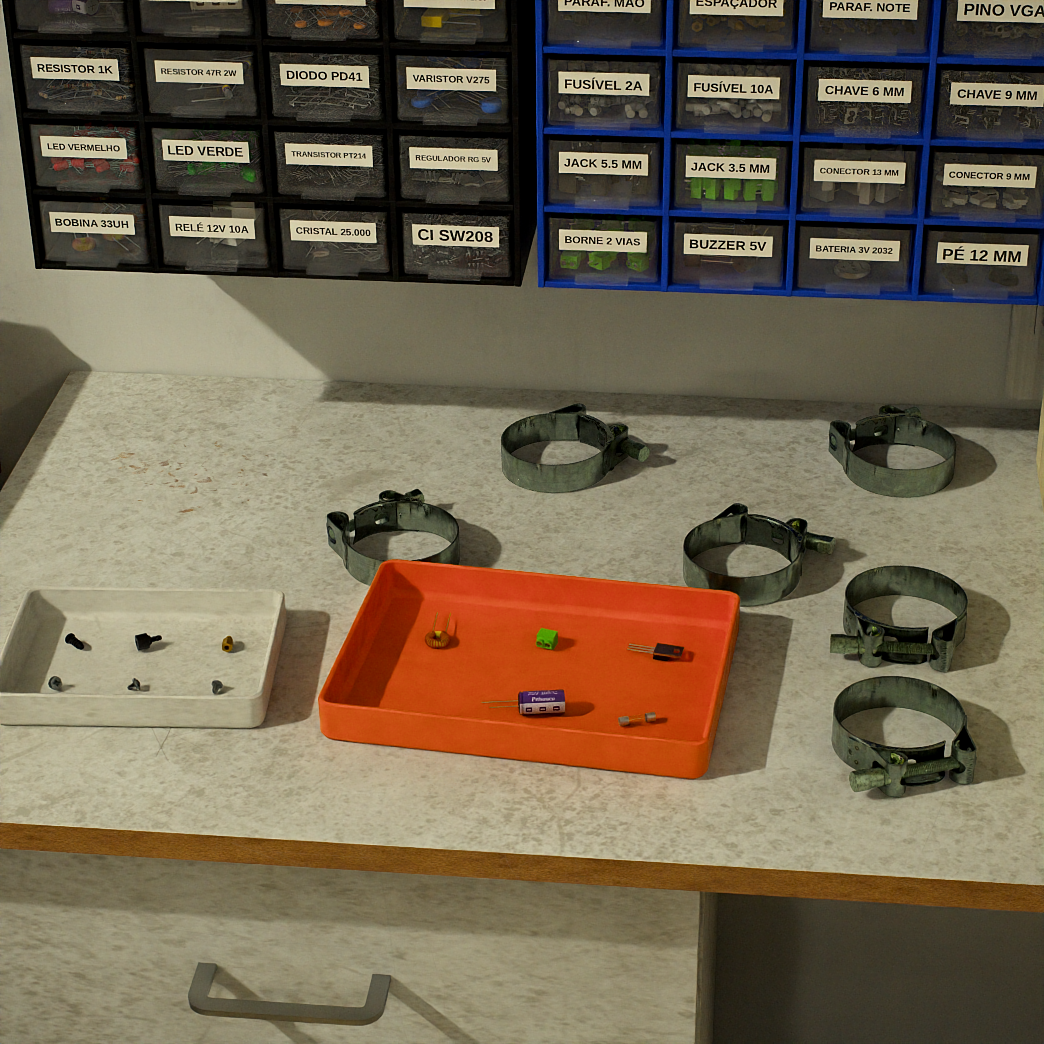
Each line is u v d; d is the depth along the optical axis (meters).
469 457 1.572
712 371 1.633
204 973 1.319
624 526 1.496
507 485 1.541
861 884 1.210
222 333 1.660
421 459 1.571
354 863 1.239
